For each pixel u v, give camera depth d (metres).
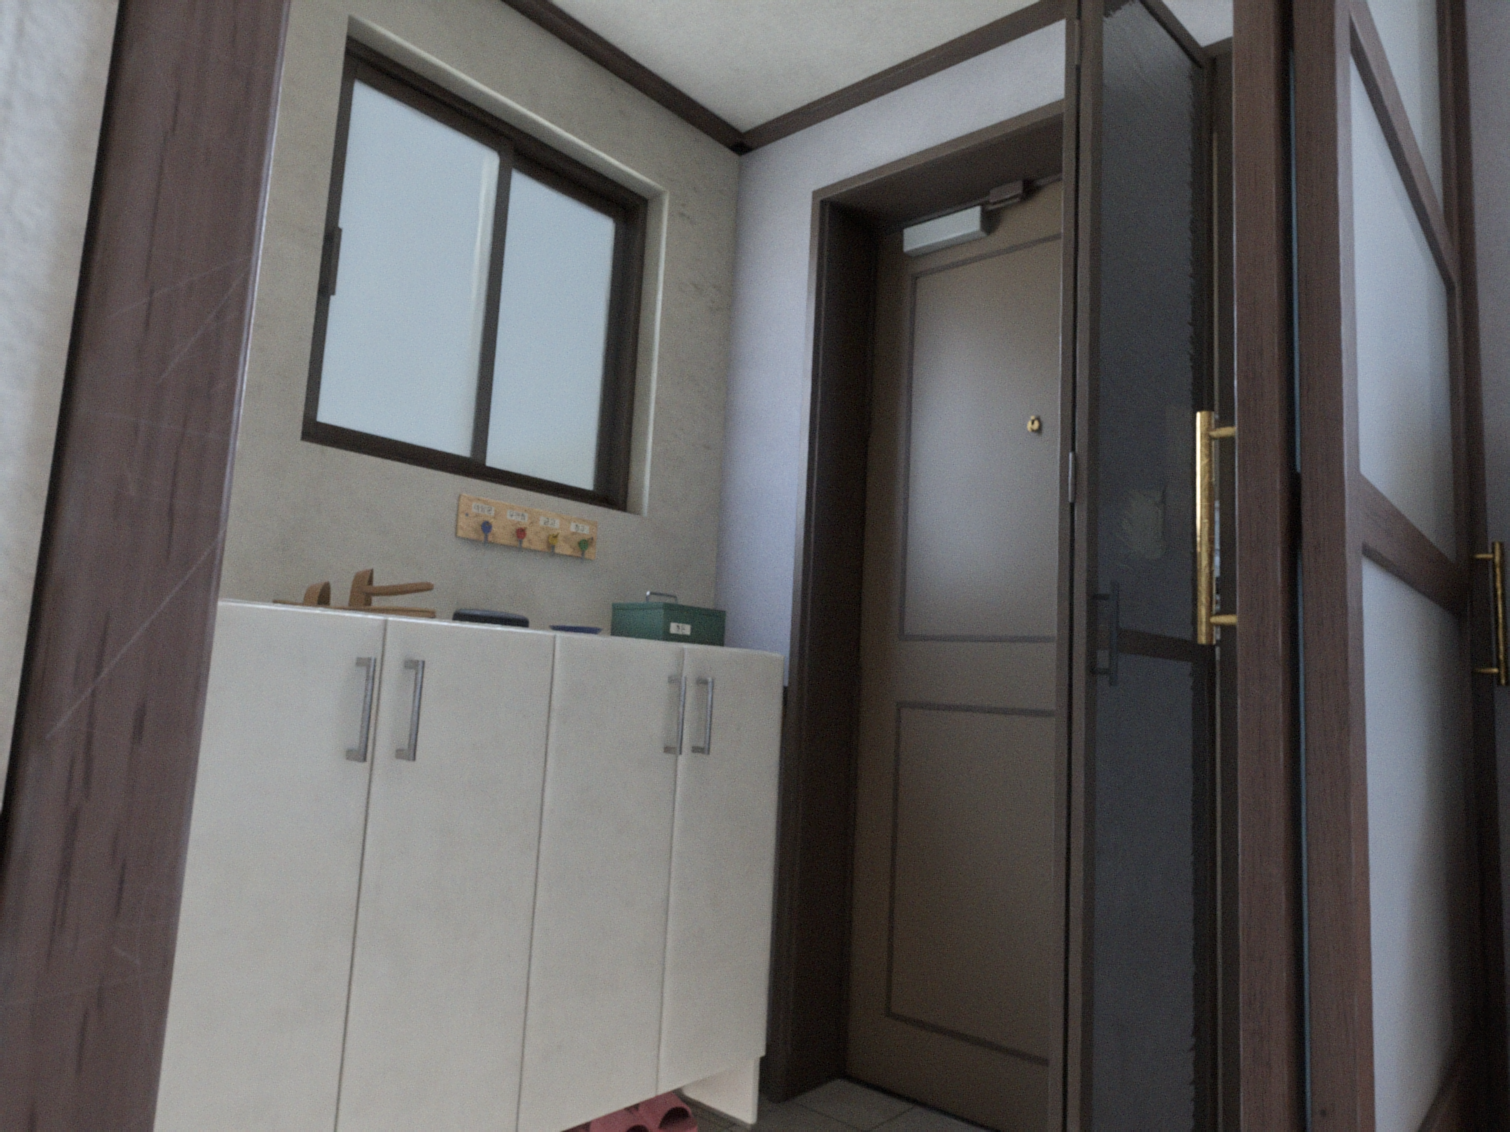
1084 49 1.437
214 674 1.230
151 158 0.125
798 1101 2.108
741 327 2.493
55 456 0.122
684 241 2.409
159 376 0.125
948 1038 2.096
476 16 1.984
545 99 2.107
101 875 0.118
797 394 2.339
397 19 1.852
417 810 1.428
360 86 1.890
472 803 1.497
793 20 2.074
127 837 0.120
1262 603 0.775
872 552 2.388
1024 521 2.134
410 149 1.964
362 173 1.885
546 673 1.610
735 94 2.344
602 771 1.689
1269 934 0.743
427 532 1.854
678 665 1.836
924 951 2.159
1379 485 0.952
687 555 2.370
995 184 2.234
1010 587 2.136
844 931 2.283
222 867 1.228
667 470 2.332
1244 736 0.772
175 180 0.127
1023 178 2.202
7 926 0.112
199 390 0.129
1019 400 2.180
